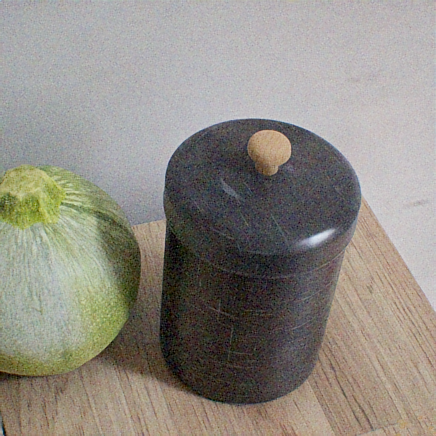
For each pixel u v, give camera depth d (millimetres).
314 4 595
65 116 590
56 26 542
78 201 514
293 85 638
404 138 713
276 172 487
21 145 593
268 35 601
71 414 537
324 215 474
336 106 665
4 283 485
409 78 670
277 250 461
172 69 594
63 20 541
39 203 492
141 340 579
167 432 535
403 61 657
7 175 498
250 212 469
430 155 737
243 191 476
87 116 596
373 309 611
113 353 570
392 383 571
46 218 496
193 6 566
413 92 682
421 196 768
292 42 611
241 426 542
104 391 551
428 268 844
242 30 591
